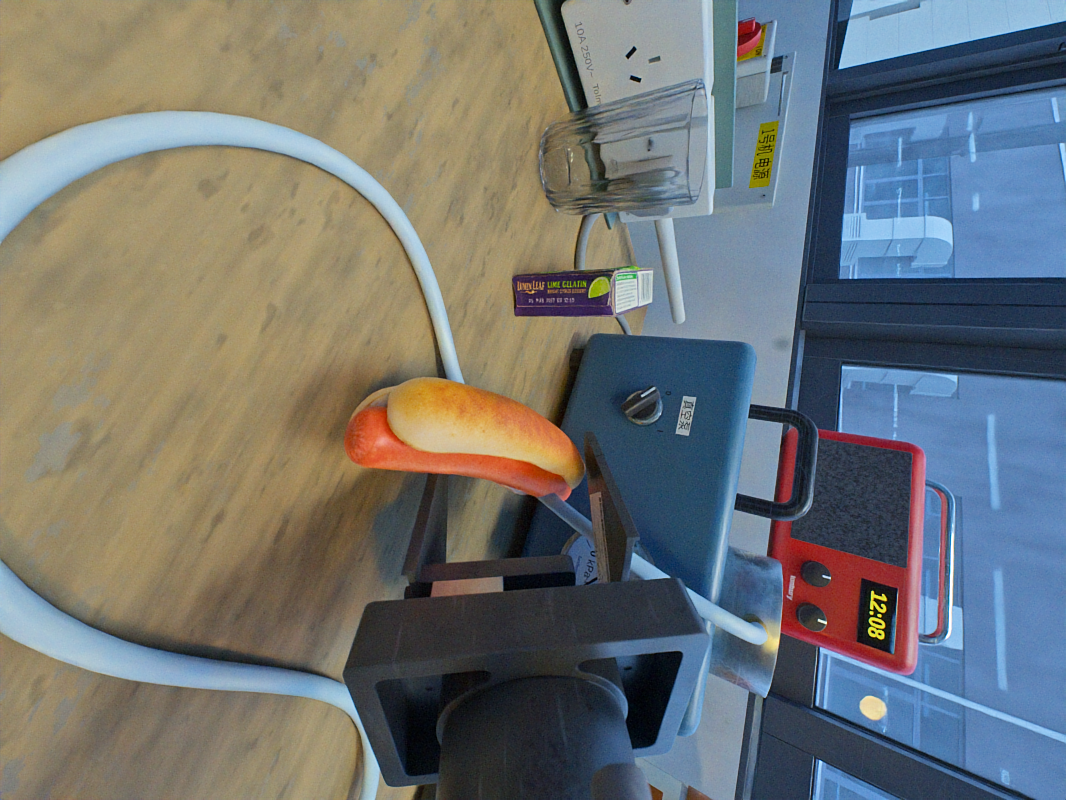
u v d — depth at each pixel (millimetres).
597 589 114
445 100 180
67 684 97
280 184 125
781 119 612
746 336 503
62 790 99
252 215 119
